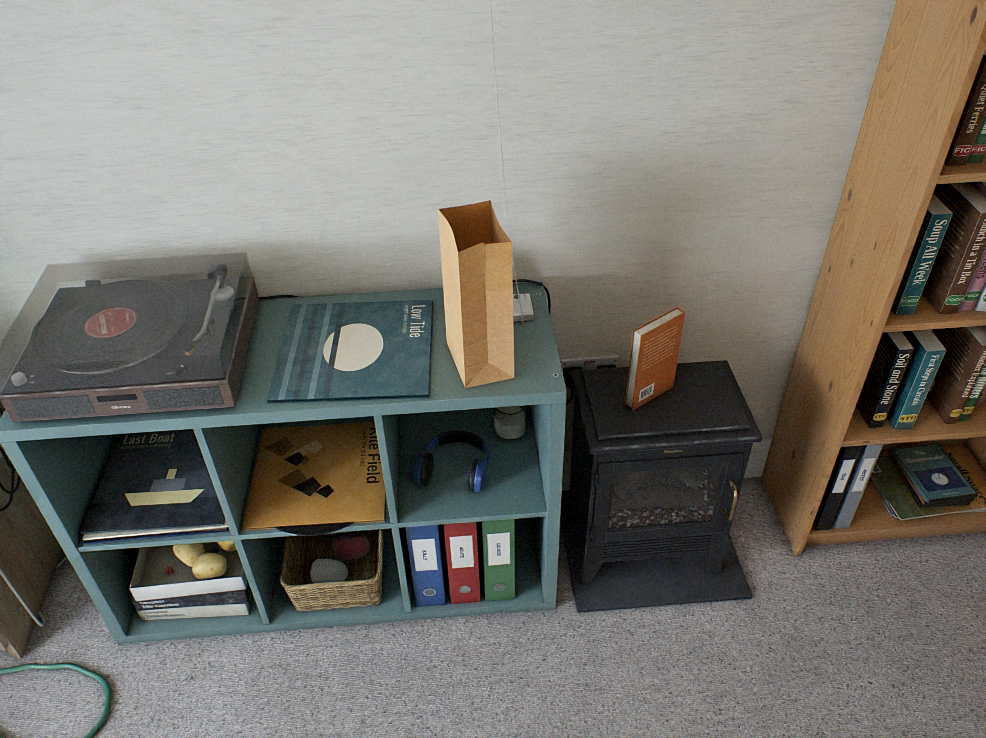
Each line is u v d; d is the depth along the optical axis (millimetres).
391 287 1912
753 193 1824
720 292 1995
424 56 1574
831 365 1920
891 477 2275
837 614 2074
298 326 1784
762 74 1649
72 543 1798
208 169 1688
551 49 1584
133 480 1926
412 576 2001
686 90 1657
